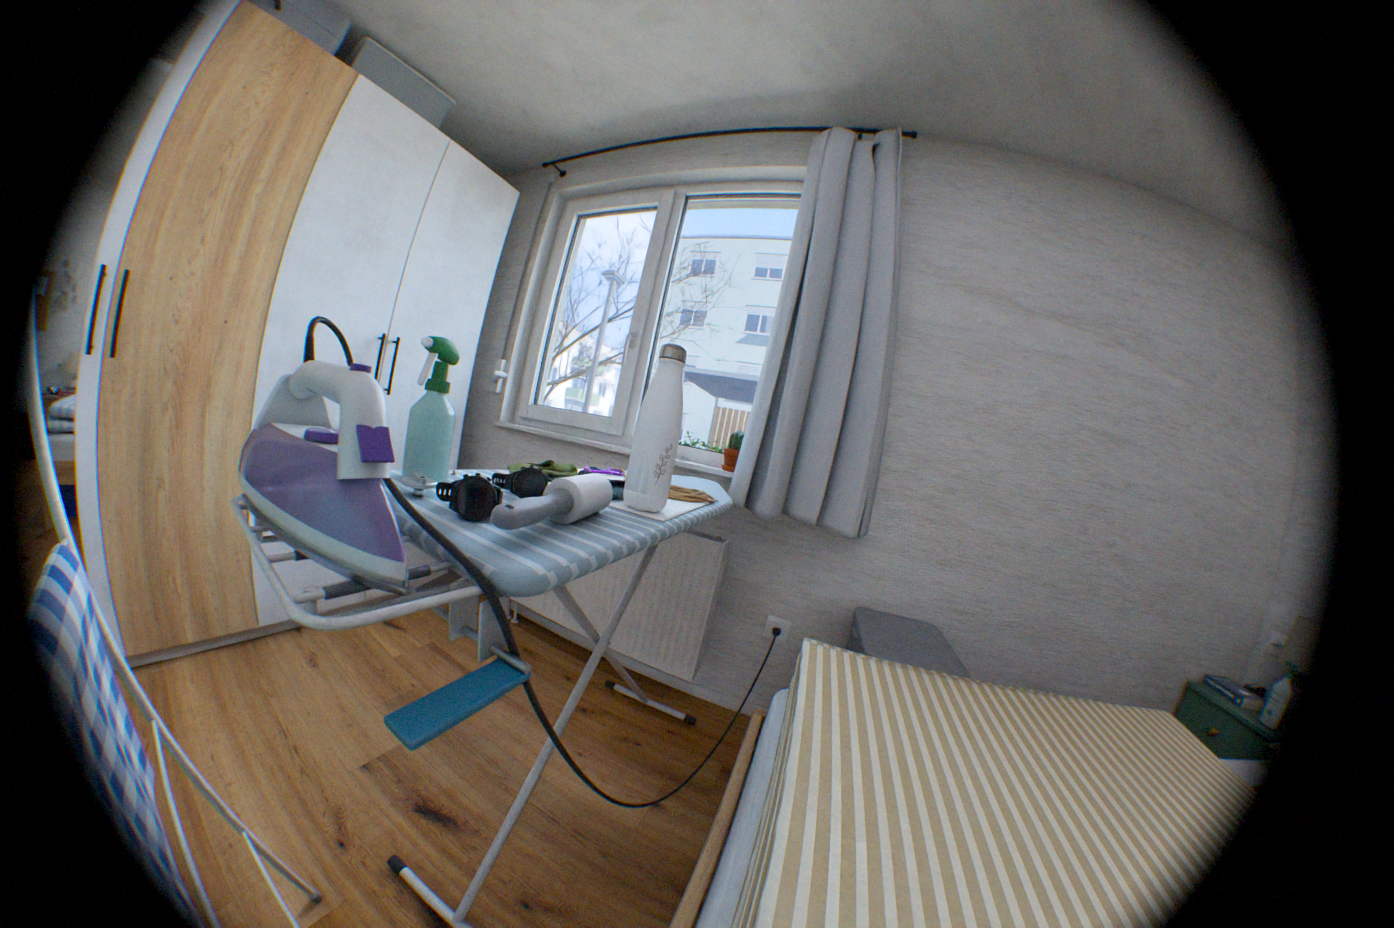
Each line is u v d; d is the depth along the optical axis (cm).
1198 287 61.9
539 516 32.9
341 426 20.8
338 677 90.8
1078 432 88.0
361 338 109.7
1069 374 88.6
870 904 20.1
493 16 76.1
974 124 86.5
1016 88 64.6
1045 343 91.7
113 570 41.8
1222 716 42.9
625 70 103.8
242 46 35.2
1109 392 82.5
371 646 112.2
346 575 19.8
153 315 45.8
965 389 103.6
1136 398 78.0
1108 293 80.0
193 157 40.4
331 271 92.0
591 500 42.5
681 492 84.0
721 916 26.8
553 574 28.4
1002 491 99.1
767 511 107.9
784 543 126.7
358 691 89.4
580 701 121.2
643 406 55.1
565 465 73.3
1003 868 21.0
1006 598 97.5
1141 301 74.3
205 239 52.6
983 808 29.9
